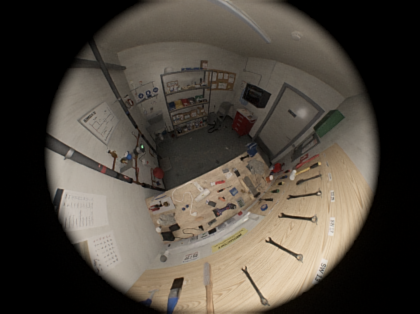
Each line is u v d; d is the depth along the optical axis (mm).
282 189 479
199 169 1833
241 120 2041
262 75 1022
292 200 262
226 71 1360
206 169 1851
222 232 402
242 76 1492
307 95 465
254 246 154
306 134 802
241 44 434
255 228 288
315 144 389
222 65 1171
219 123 2785
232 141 2382
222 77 1515
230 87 1922
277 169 933
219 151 2147
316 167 231
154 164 1436
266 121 1749
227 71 1365
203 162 1937
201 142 2249
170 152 1983
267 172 963
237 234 332
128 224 200
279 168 907
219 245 276
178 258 178
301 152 657
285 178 596
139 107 1085
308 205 130
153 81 774
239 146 2310
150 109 1322
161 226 464
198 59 871
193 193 763
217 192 795
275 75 775
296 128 1045
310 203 126
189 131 2306
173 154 1962
